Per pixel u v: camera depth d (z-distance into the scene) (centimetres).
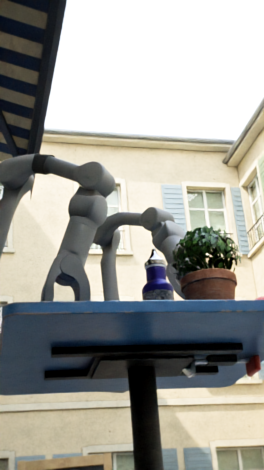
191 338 146.3
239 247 1653.2
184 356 151.2
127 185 1661.3
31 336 136.4
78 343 143.1
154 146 1715.0
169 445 1429.7
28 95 443.4
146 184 1674.2
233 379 181.7
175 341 147.3
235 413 1488.4
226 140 1735.7
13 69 424.3
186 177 1707.8
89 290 152.5
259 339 150.6
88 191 160.2
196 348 149.5
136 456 146.8
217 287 146.3
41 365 155.5
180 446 1433.9
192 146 1728.8
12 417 1384.5
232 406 1493.2
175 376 164.2
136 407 150.1
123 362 149.7
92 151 1678.6
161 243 187.8
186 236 153.7
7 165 169.8
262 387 1526.1
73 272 152.4
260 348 157.1
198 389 1491.7
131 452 1421.7
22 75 427.7
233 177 1738.6
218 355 159.0
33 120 455.5
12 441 1366.5
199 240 149.9
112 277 202.8
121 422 1427.0
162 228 188.1
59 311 126.3
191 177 1711.1
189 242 149.4
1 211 168.0
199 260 160.2
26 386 171.0
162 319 133.6
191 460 1421.2
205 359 159.1
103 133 1663.9
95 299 1520.5
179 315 132.2
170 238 185.0
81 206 158.2
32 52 408.7
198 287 146.9
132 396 151.7
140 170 1686.7
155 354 149.1
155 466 145.1
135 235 1610.6
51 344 142.2
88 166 161.0
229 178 1734.7
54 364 155.6
